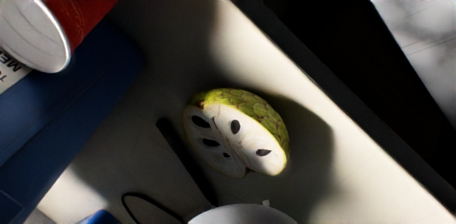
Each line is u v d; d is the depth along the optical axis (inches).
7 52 14.55
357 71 38.36
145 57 18.43
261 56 15.65
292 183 19.44
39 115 14.30
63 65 13.64
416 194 16.63
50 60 14.30
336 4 43.79
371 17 42.70
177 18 16.27
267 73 16.03
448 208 16.54
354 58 38.82
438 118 42.89
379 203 17.81
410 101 41.31
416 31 16.13
